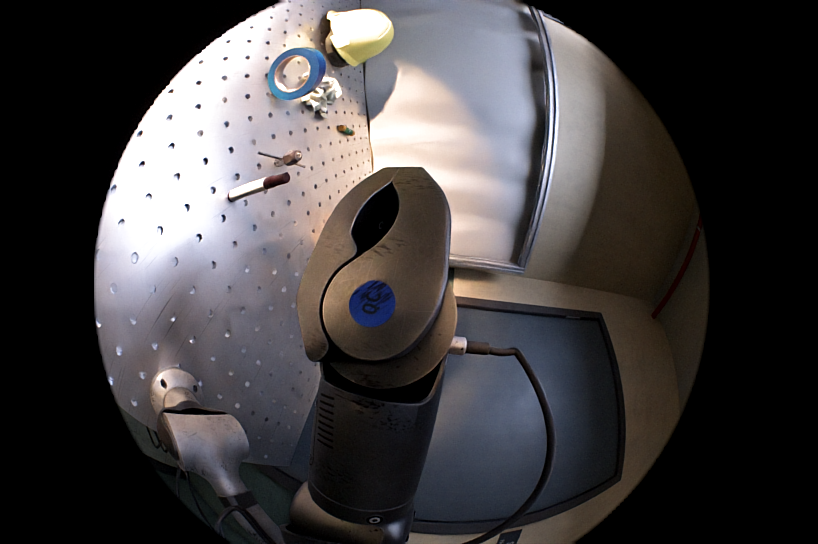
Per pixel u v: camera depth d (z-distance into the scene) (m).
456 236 0.863
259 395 0.290
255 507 0.057
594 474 0.197
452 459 0.454
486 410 0.565
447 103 0.478
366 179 0.111
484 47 0.254
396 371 0.075
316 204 0.438
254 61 0.087
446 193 0.738
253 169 0.230
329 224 0.092
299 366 0.436
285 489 0.337
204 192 0.152
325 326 0.073
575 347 0.664
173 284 0.128
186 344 0.146
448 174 0.691
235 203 0.217
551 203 0.700
